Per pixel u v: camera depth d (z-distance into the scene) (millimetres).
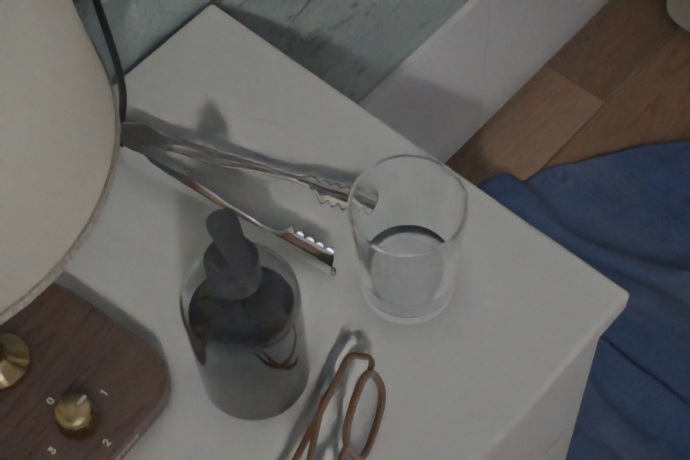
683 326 1424
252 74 962
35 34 527
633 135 1600
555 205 1546
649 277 1463
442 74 1428
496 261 873
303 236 858
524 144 1600
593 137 1601
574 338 842
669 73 1646
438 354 840
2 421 802
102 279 879
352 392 829
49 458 789
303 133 933
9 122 523
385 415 820
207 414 825
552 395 904
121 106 919
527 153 1593
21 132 532
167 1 979
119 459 801
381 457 806
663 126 1605
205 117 944
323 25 1182
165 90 958
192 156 920
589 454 1376
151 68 969
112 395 808
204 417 824
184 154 921
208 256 714
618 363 1404
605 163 1570
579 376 940
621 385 1398
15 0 508
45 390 812
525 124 1615
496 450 814
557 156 1588
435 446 808
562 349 838
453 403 822
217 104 950
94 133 594
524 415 820
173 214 903
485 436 810
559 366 833
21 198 548
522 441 916
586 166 1574
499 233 884
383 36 1290
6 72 511
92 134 591
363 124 935
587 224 1532
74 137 573
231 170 919
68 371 818
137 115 947
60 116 557
